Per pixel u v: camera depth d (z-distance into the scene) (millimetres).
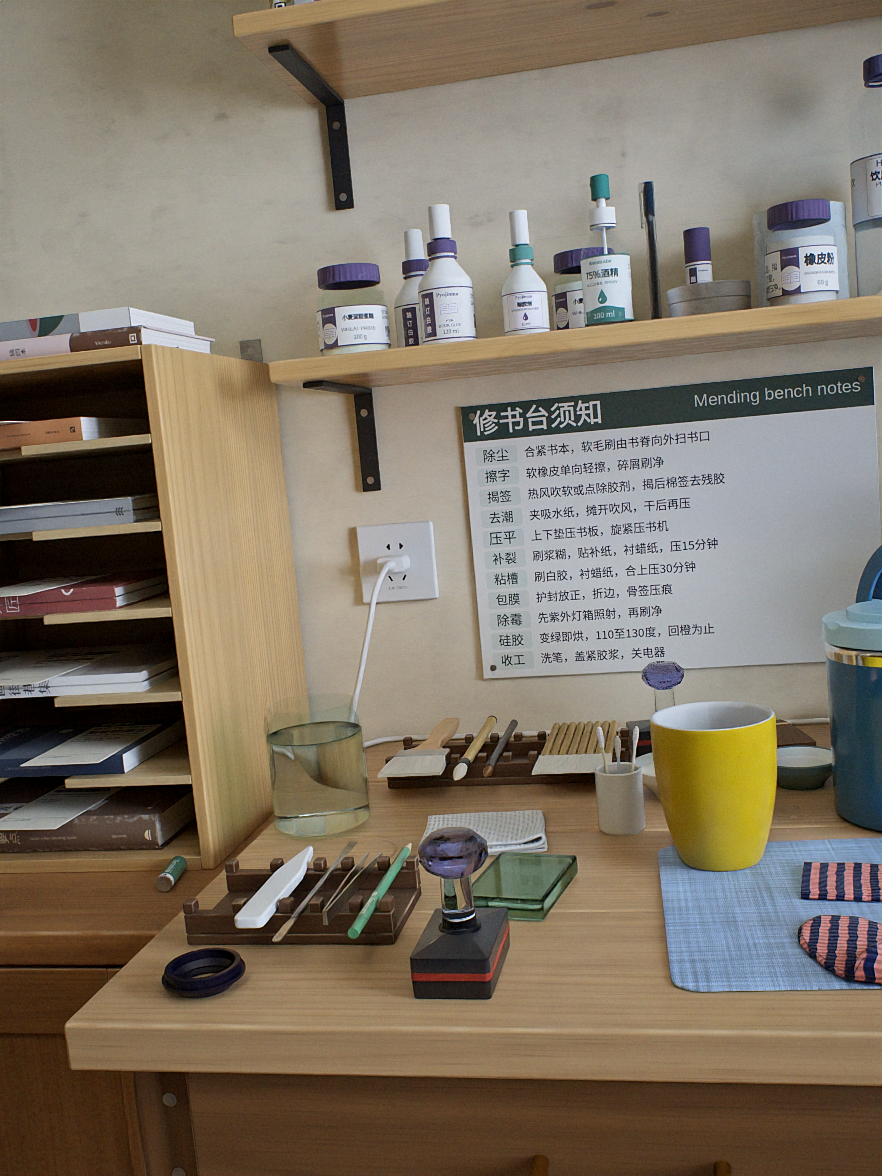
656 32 1103
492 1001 666
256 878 850
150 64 1259
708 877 817
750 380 1179
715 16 1074
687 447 1200
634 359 1182
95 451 1068
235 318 1279
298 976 721
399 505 1272
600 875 844
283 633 1233
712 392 1188
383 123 1220
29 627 1350
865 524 1177
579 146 1186
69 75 1278
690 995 652
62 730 1159
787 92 1142
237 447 1138
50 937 910
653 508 1215
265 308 1271
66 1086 935
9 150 1303
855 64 1127
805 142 1145
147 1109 711
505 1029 634
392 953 742
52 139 1292
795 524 1190
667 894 793
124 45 1262
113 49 1265
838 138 1138
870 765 871
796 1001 634
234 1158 690
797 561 1194
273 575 1214
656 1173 641
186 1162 711
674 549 1216
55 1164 946
